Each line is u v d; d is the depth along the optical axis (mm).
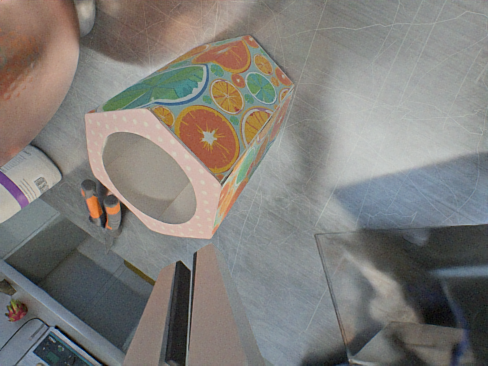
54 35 197
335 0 188
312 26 202
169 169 232
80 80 351
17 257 1665
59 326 1638
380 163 234
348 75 209
